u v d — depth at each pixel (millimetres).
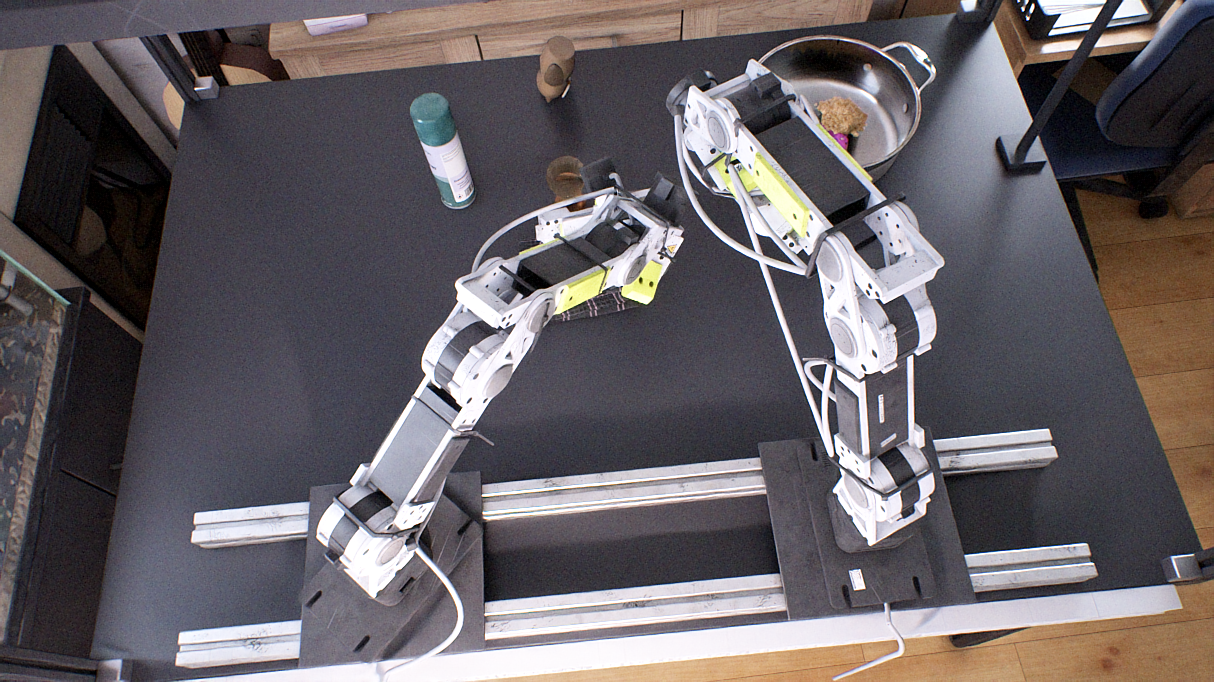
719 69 1445
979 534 1084
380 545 895
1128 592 1047
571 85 1445
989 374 1179
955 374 1181
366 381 1219
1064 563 1031
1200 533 1886
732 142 806
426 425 896
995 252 1263
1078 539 1075
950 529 1042
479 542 1063
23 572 1224
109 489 1470
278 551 1117
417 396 901
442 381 865
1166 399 2026
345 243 1325
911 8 2059
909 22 1472
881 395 832
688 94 848
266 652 1022
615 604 1034
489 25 1571
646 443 1158
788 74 1396
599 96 1432
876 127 1372
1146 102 1596
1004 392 1166
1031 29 1558
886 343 740
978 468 1104
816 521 1044
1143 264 2188
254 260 1320
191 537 1131
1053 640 1804
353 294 1284
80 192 1788
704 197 1331
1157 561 1059
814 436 1151
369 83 1469
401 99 1450
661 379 1199
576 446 1161
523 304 836
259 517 1097
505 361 865
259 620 1079
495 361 853
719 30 1660
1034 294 1230
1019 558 1029
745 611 1030
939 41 1450
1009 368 1181
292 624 1035
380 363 1231
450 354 850
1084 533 1078
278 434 1190
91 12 155
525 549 1103
